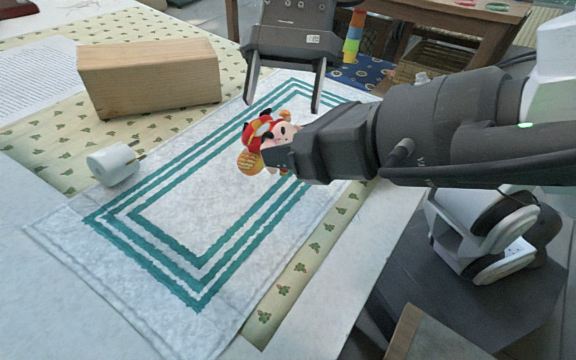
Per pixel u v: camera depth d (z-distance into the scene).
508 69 2.554
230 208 0.451
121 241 0.410
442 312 1.069
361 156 0.282
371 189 0.491
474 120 0.221
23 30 0.780
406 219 0.456
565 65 0.198
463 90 0.232
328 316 0.359
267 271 0.388
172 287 0.372
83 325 0.347
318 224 0.441
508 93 0.226
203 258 0.397
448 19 1.458
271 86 0.680
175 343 0.334
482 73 0.234
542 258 1.207
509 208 0.740
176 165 0.505
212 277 0.381
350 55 2.072
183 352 0.329
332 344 0.341
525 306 1.106
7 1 0.819
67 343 0.336
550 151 0.181
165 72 0.559
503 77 0.237
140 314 0.352
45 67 0.681
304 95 0.662
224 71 0.717
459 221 0.822
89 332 0.342
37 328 0.346
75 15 0.857
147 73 0.550
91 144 0.533
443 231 1.041
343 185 0.491
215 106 0.624
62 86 0.639
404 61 1.722
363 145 0.282
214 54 0.575
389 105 0.264
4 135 0.537
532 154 0.186
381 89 1.904
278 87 0.678
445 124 0.232
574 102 0.197
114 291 0.368
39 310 0.357
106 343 0.336
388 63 2.120
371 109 0.291
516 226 0.743
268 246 0.412
